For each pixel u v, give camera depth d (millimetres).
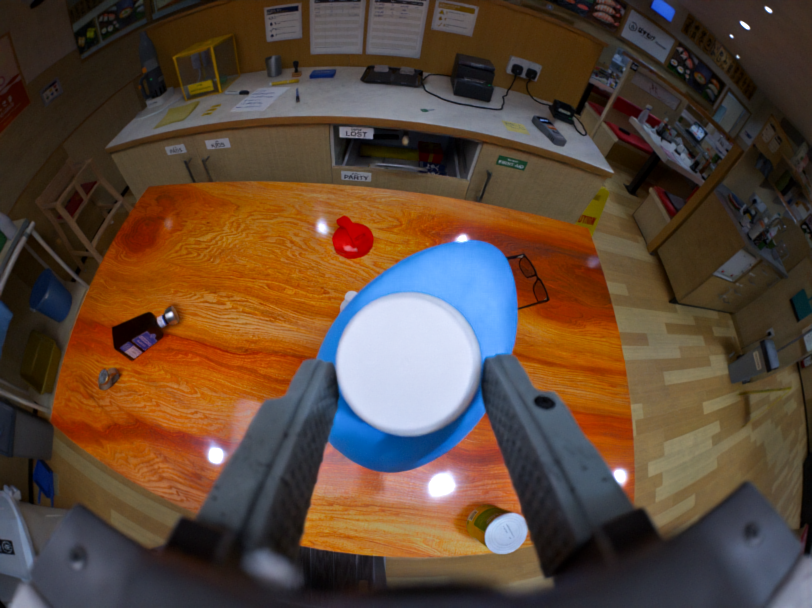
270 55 934
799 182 662
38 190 689
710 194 1295
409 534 423
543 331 658
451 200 827
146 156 799
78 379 410
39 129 520
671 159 1696
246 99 815
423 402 76
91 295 525
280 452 55
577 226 863
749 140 2659
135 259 606
